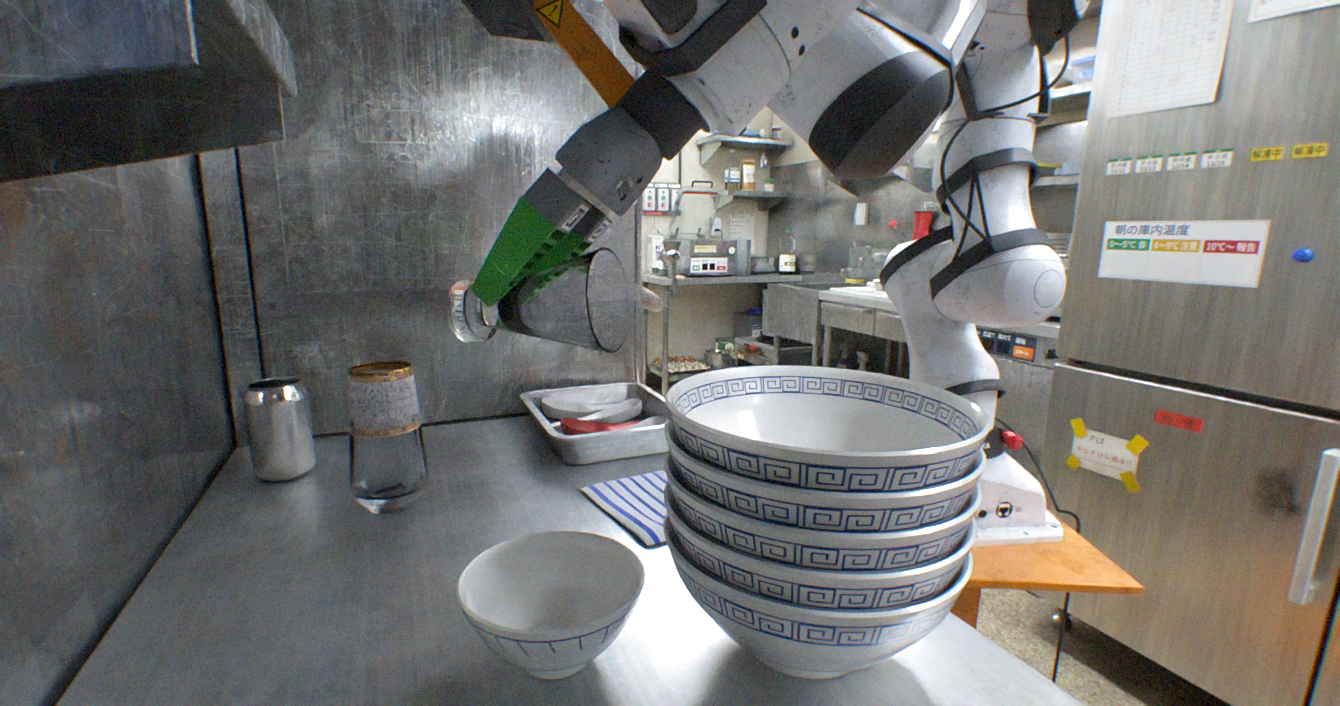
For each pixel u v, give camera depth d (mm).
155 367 585
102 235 497
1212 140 1231
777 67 351
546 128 912
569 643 359
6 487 355
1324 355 1103
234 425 826
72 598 415
